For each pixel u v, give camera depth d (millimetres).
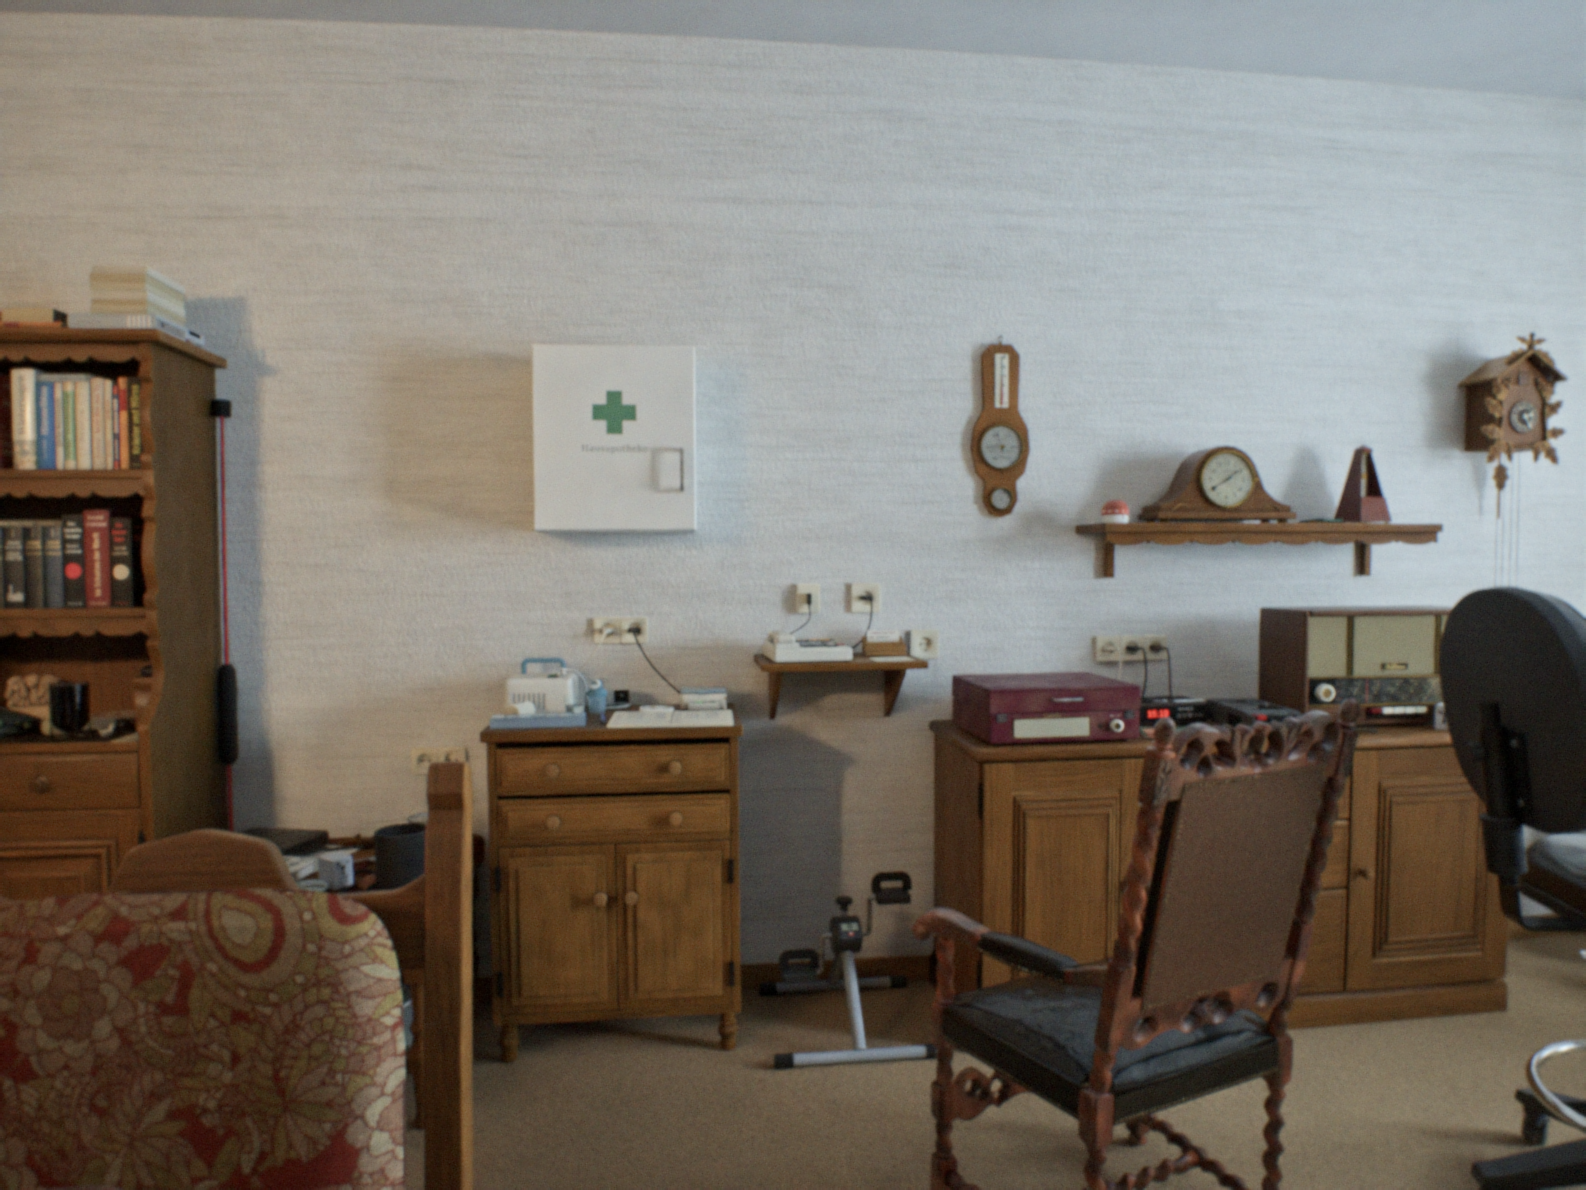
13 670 2501
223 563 2523
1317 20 2546
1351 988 2491
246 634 2575
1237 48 2697
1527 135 2948
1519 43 2637
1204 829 1431
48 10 2439
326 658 2602
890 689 2693
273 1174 816
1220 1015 1575
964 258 2758
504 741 2278
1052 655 2836
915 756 2801
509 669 2659
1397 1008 2519
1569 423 3003
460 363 2611
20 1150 795
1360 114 2880
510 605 2652
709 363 2688
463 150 2589
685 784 2358
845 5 2494
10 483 2207
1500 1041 2398
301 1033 828
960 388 2772
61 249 2481
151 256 2508
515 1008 2333
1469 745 1658
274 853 913
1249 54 2729
